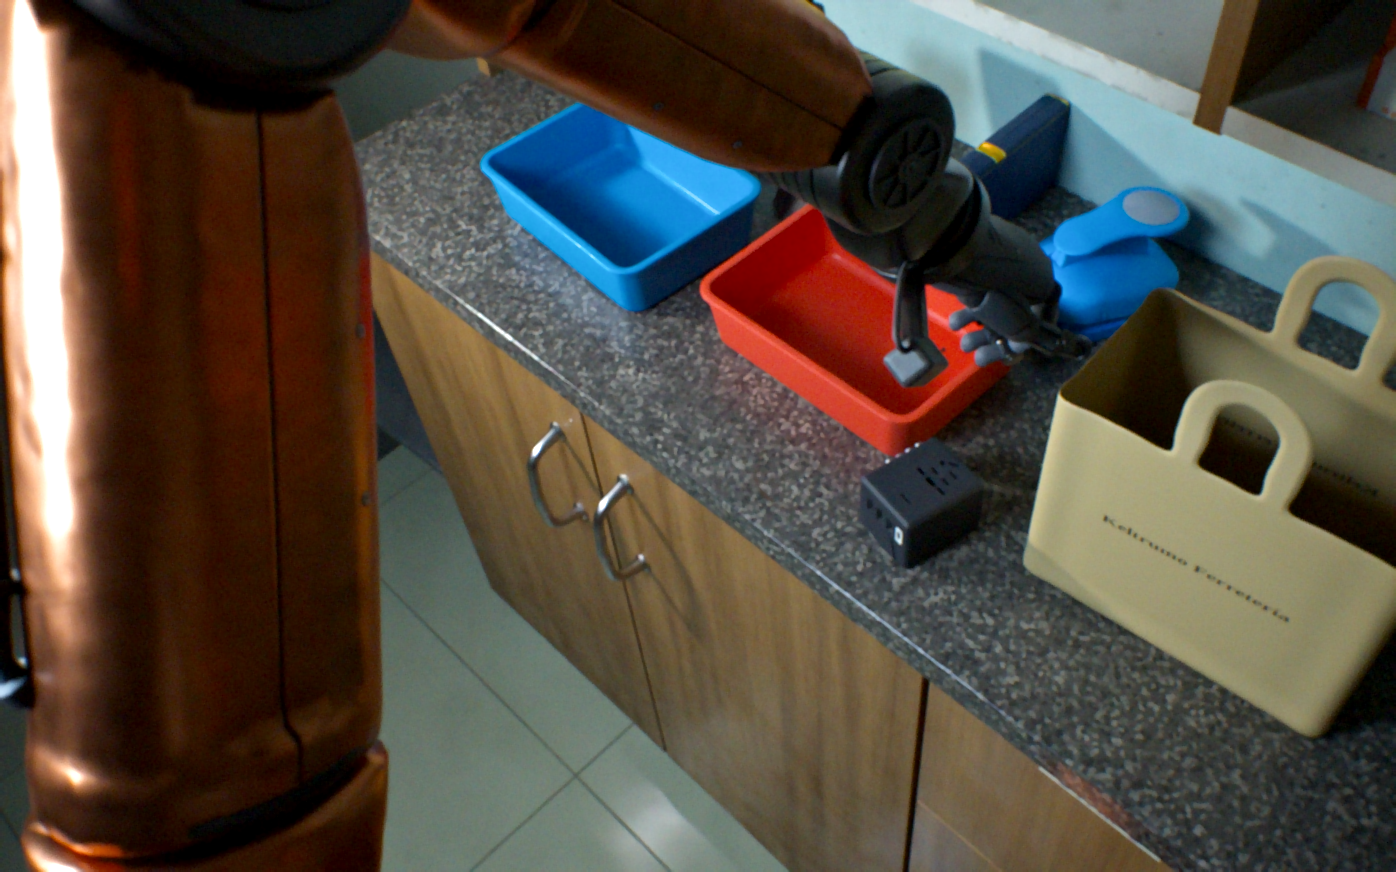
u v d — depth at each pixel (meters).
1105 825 0.803
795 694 1.092
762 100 0.450
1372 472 0.726
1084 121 1.015
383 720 1.774
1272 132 0.647
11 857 1.695
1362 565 0.624
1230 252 0.987
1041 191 1.064
